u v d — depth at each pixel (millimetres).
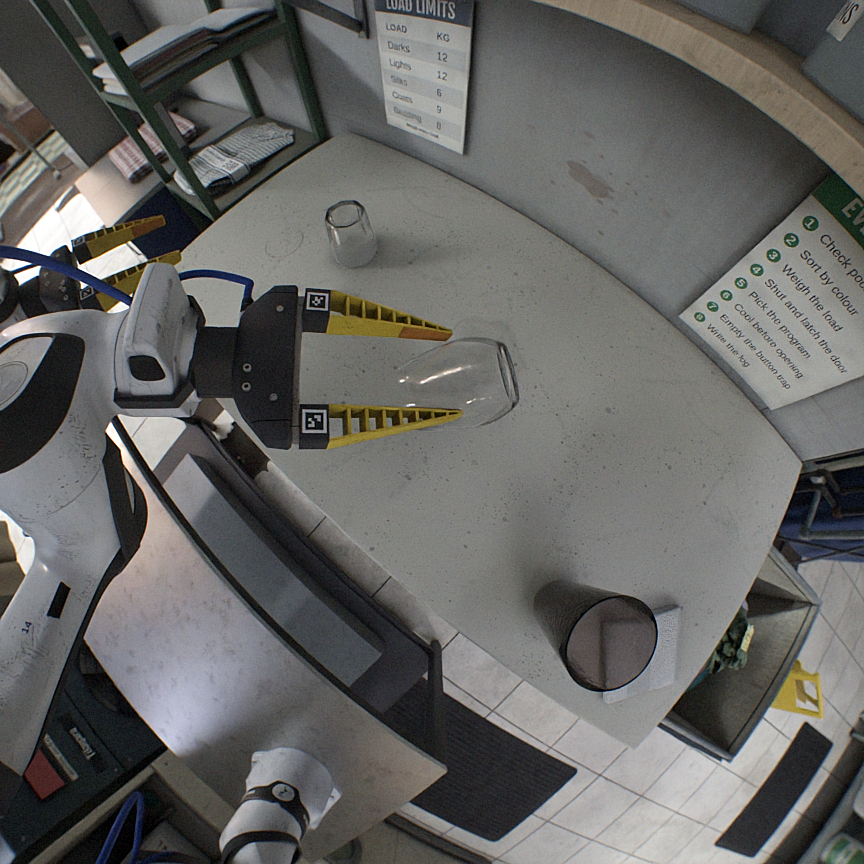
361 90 495
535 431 469
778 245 269
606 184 399
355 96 517
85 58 282
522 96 354
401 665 1022
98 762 469
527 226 547
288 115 678
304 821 343
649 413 474
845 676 1012
